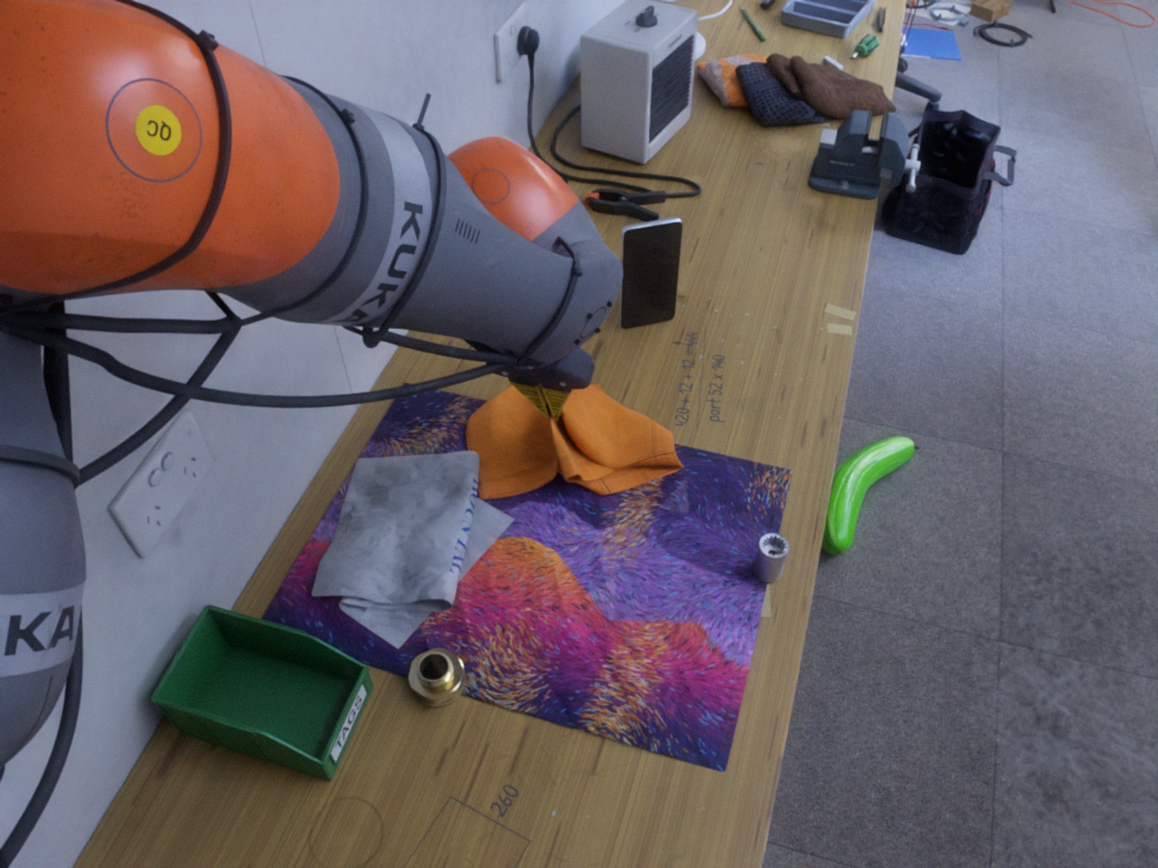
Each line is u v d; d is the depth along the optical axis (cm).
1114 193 270.7
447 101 117.7
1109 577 180.5
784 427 109.3
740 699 86.3
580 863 76.7
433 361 118.1
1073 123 298.3
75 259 33.9
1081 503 193.1
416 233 53.0
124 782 81.9
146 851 77.7
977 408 212.2
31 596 35.5
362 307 54.0
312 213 43.0
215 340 81.9
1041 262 248.4
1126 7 362.2
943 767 156.0
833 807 152.1
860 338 228.9
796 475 104.3
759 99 153.9
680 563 96.7
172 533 81.9
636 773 81.9
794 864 146.1
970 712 162.6
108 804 80.5
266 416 93.1
